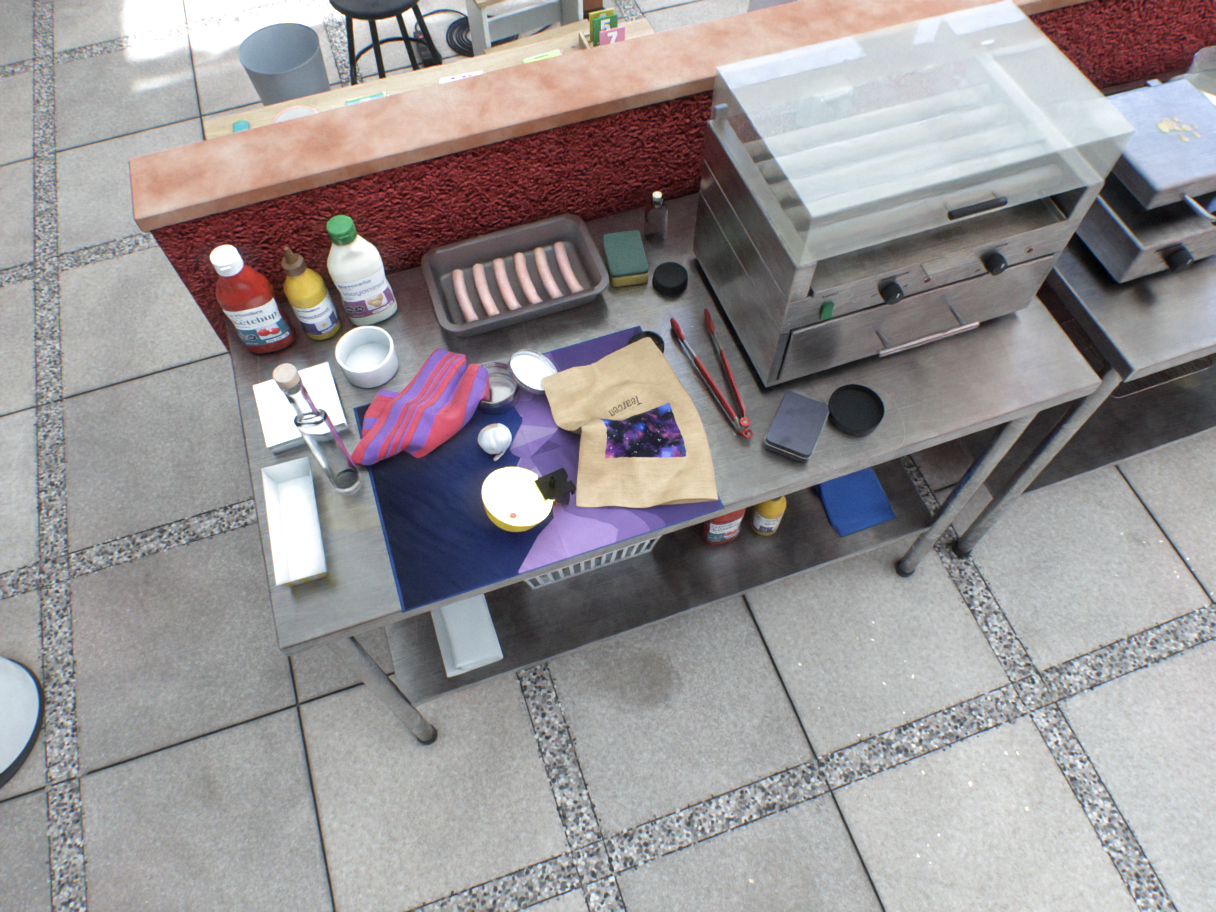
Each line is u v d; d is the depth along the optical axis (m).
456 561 1.214
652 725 1.941
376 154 1.279
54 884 1.792
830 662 2.003
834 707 1.952
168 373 2.437
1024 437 1.991
